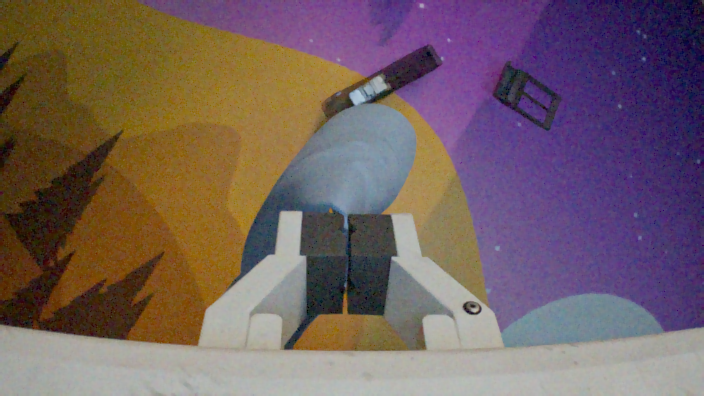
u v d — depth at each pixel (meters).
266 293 0.092
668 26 0.575
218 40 0.538
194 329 0.544
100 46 0.528
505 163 0.562
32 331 0.070
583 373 0.069
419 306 0.099
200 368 0.068
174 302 0.542
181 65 0.536
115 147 0.533
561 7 0.563
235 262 0.545
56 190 0.529
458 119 0.557
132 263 0.537
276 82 0.543
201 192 0.541
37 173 0.527
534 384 0.067
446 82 0.556
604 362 0.070
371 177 0.156
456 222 0.560
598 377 0.068
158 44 0.533
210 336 0.082
